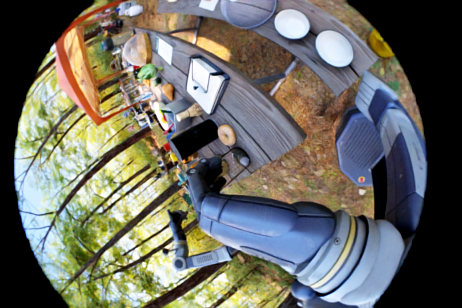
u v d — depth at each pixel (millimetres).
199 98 424
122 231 4768
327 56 199
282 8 147
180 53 353
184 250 389
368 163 347
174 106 512
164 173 5235
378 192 213
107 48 369
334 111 551
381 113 54
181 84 493
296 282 232
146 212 5645
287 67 604
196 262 352
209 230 82
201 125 461
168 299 2827
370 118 94
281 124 277
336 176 766
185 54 341
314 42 196
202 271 3971
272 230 56
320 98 586
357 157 406
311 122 751
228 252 365
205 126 461
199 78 352
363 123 299
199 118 561
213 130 475
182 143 411
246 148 439
